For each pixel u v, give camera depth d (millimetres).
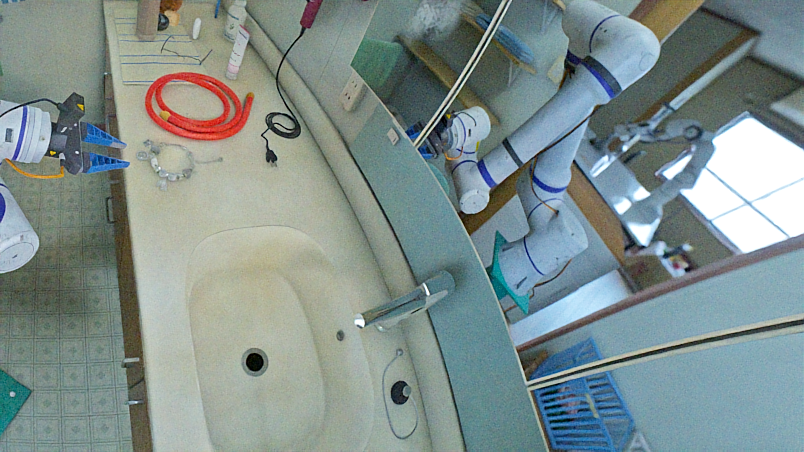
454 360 325
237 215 641
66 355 1140
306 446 436
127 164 651
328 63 721
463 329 324
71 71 1575
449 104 290
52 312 1248
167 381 445
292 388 533
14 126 529
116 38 1076
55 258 1401
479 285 309
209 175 705
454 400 298
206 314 641
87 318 1237
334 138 706
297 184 694
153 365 461
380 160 563
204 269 655
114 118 1100
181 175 685
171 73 940
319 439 433
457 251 364
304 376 542
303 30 725
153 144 760
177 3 1187
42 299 1280
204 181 694
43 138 553
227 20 1064
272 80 955
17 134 532
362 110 620
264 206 655
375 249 568
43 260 1392
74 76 1599
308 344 579
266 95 902
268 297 662
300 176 709
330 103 733
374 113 571
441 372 342
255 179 701
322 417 473
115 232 1293
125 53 1008
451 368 326
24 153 552
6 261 509
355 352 466
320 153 759
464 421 261
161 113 801
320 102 774
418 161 461
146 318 511
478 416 239
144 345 487
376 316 374
